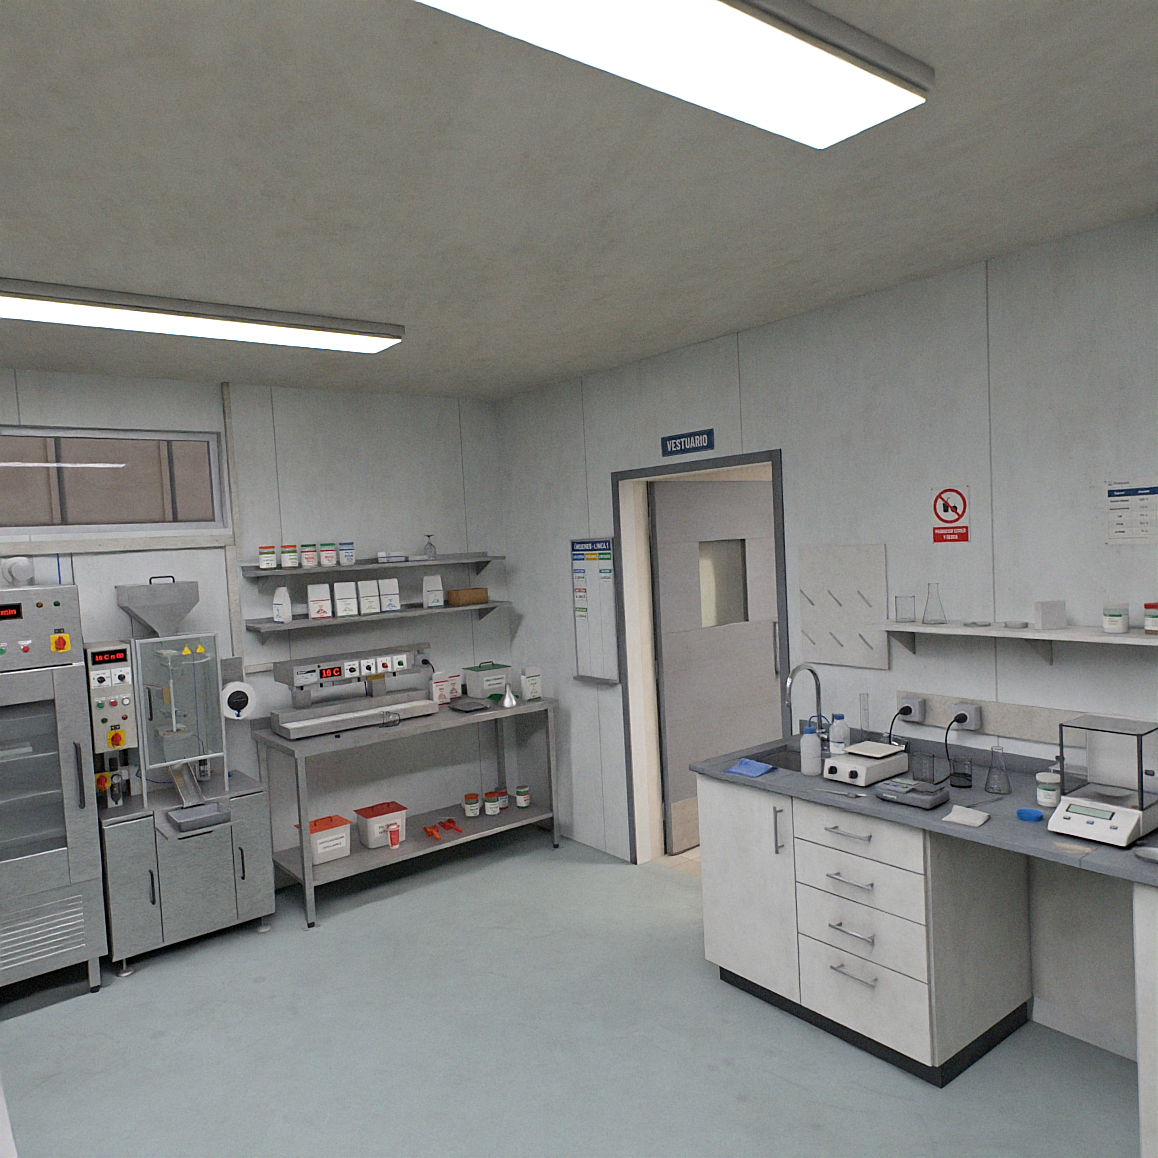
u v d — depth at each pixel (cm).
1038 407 300.3
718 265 298.7
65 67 160.6
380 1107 287.9
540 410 523.9
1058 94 190.7
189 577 448.8
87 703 364.7
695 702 503.7
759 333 391.1
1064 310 291.6
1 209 222.6
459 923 422.5
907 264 309.8
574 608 509.7
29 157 195.1
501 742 556.7
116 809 397.8
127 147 192.3
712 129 197.5
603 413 478.8
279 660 477.4
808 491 376.8
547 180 220.6
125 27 149.4
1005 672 316.0
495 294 319.4
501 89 175.3
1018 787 296.0
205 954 404.8
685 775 499.4
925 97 176.6
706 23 146.0
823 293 342.2
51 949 361.6
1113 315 280.4
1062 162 227.6
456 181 218.3
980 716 322.7
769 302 351.4
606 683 483.9
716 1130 268.5
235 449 461.9
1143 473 277.1
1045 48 171.6
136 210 226.9
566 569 515.8
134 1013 356.2
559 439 511.5
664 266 296.5
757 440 396.5
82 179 207.3
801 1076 292.4
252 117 181.7
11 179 205.7
